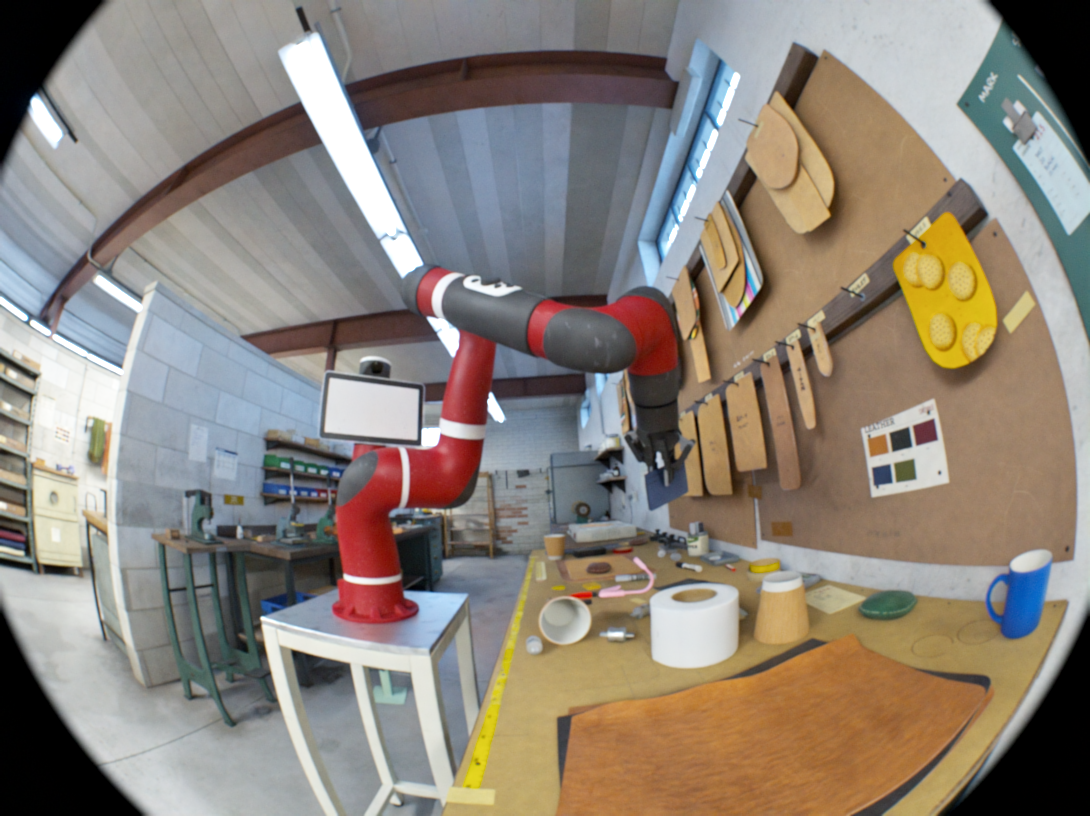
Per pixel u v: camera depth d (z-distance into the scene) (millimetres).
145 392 1059
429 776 757
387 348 4167
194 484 1365
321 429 697
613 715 308
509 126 1577
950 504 310
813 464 736
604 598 872
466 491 757
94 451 1494
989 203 176
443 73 1204
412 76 1189
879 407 515
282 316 3104
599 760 225
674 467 589
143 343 1041
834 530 630
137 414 993
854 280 520
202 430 1492
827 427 686
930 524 349
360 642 475
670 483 614
